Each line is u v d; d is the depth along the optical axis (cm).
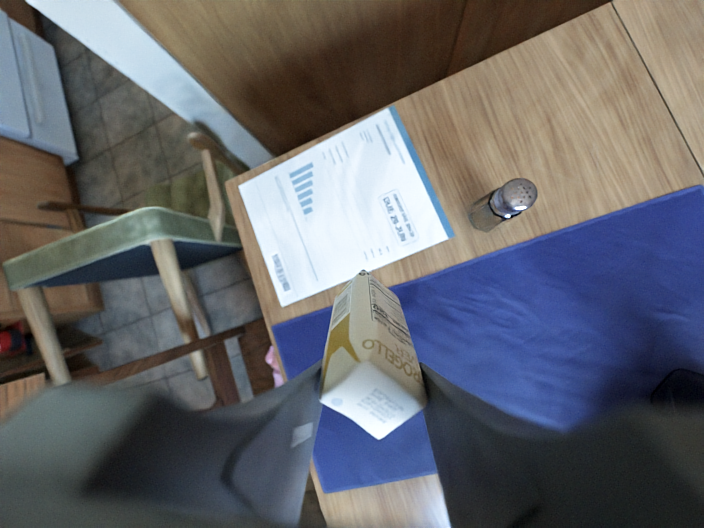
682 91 29.5
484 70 34.2
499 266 32.6
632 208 30.0
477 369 32.6
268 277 39.4
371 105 101.4
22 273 66.5
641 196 29.9
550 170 32.0
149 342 133.4
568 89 32.0
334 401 10.9
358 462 35.2
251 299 122.3
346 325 12.9
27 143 126.7
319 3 60.2
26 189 119.3
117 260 67.7
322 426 36.5
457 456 7.8
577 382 30.3
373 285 16.6
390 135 36.3
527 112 32.8
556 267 31.3
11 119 118.1
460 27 78.9
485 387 32.4
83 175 148.4
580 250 30.9
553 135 32.1
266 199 39.9
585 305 30.5
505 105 33.4
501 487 5.3
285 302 38.5
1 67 121.2
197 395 126.1
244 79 72.6
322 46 70.8
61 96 145.2
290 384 9.5
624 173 30.3
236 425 5.3
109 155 144.9
